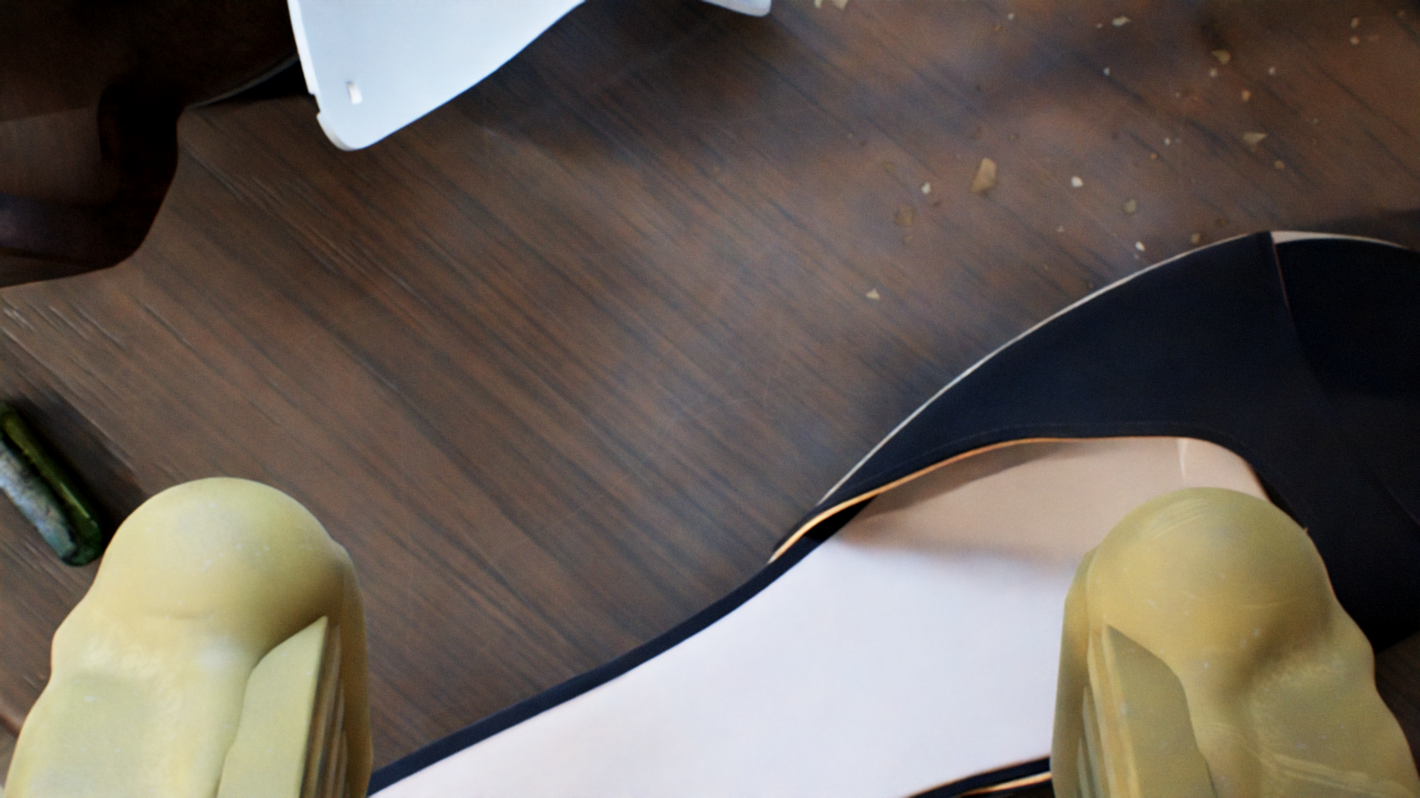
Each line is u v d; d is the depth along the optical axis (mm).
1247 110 493
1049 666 477
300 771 201
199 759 201
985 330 497
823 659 465
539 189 507
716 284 503
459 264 508
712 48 505
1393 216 490
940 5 500
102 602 217
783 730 458
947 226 498
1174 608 213
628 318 504
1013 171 498
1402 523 456
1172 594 214
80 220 413
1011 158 498
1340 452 455
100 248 419
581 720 449
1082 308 475
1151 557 215
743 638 460
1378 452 475
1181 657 212
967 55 499
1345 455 455
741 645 460
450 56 430
